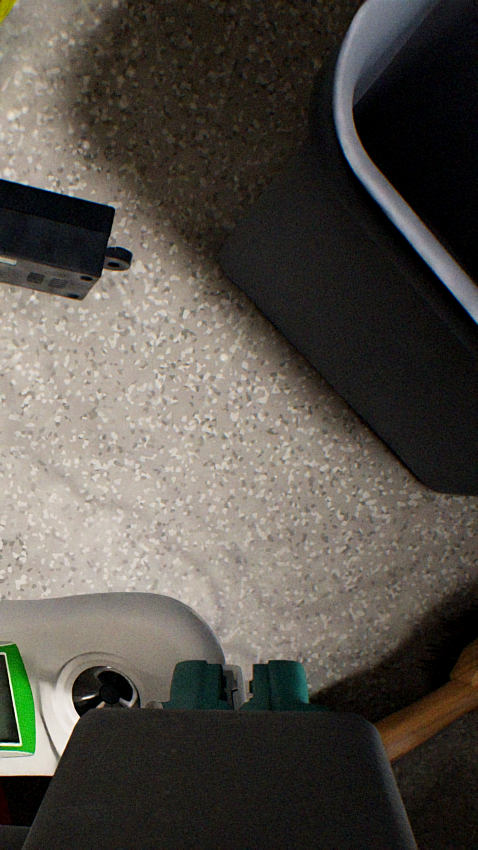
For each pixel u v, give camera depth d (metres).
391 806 0.060
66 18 0.317
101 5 0.318
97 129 0.325
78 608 0.193
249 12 0.324
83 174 0.327
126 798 0.065
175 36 0.323
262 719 0.075
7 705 0.213
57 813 0.065
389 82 0.298
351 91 0.204
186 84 0.326
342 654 0.372
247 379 0.347
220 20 0.324
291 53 0.329
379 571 0.368
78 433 0.343
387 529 0.365
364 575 0.368
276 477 0.356
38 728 0.207
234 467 0.353
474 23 0.261
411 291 0.250
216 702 0.146
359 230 0.245
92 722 0.080
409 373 0.290
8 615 0.204
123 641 0.186
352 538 0.364
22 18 0.315
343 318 0.294
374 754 0.067
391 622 0.373
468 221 0.323
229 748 0.071
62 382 0.338
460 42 0.269
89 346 0.337
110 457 0.346
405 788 0.387
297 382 0.350
